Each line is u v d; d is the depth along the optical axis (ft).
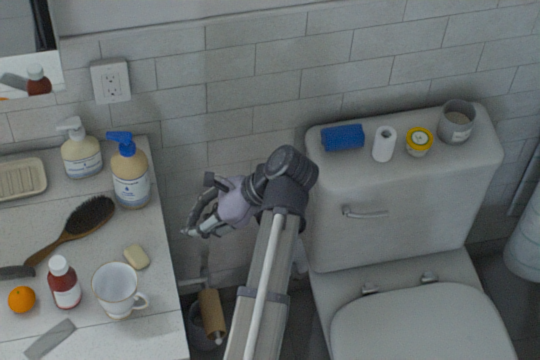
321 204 7.105
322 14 6.287
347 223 7.333
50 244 6.332
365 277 7.985
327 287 7.923
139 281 6.245
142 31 6.046
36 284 6.211
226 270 8.798
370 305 7.667
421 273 8.022
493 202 8.828
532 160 8.141
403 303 7.682
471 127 6.984
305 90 6.897
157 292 6.205
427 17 6.535
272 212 5.214
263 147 7.356
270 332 4.797
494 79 7.279
